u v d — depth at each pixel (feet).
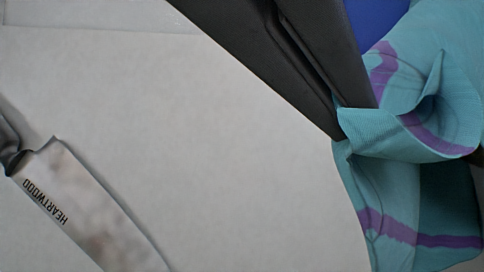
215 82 1.445
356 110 0.530
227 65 1.435
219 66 1.443
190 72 1.469
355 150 0.547
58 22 1.609
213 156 1.439
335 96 0.540
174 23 1.488
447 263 1.180
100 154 1.548
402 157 0.564
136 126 1.515
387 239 0.701
